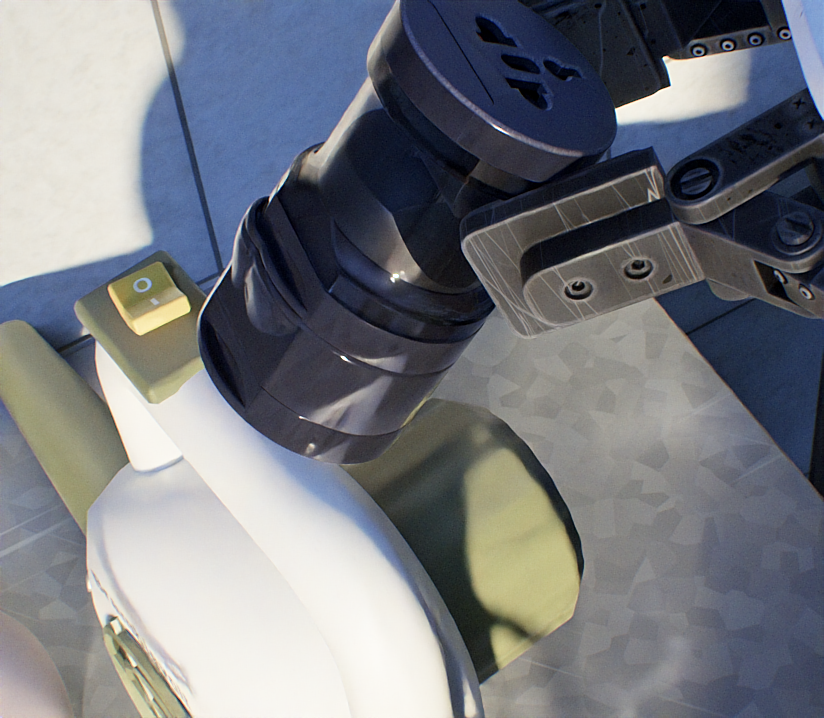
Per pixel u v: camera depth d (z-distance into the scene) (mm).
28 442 698
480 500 563
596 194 334
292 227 365
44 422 687
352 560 443
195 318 484
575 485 712
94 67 694
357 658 447
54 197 726
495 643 569
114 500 547
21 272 742
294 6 725
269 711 501
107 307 490
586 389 741
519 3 367
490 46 348
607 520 701
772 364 1081
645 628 669
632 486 709
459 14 350
